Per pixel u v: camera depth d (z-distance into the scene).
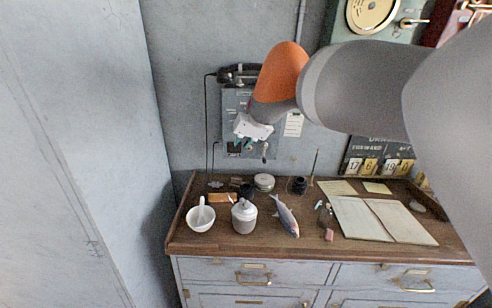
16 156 0.388
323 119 0.295
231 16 0.676
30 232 0.500
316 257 0.611
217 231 0.680
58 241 0.514
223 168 0.983
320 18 0.672
